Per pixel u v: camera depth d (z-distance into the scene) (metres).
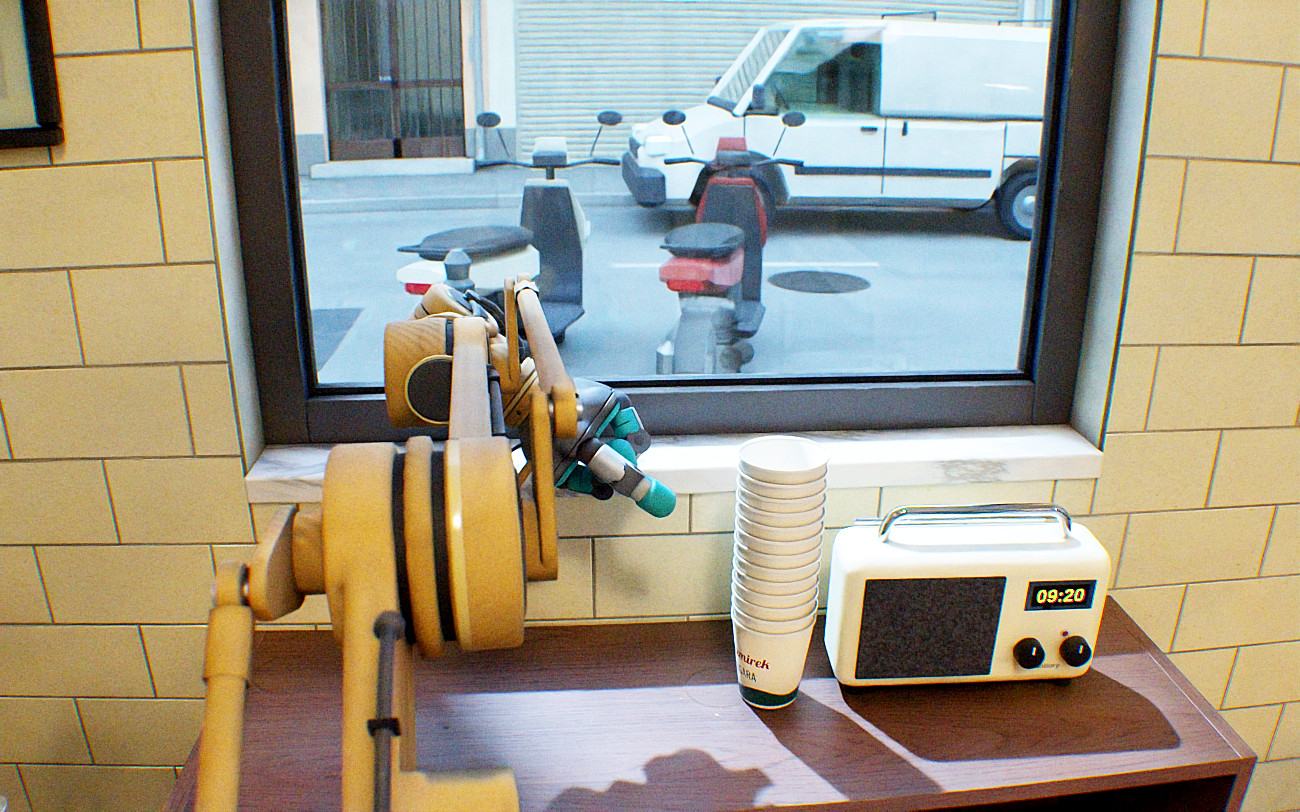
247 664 0.373
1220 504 1.110
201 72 0.881
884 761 0.868
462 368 0.691
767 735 0.907
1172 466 1.087
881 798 0.823
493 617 0.440
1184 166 0.965
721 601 1.100
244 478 1.004
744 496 0.877
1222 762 0.846
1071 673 0.946
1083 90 1.010
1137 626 1.062
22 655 1.065
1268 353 1.047
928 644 0.926
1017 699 0.947
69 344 0.946
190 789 0.819
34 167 0.885
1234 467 1.094
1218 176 0.971
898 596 0.907
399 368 0.748
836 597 0.944
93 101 0.868
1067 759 0.860
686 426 1.111
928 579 0.902
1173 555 1.129
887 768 0.859
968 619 0.917
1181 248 0.996
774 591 0.884
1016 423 1.140
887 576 0.903
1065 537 0.932
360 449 0.458
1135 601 1.148
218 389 0.975
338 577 0.421
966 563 0.904
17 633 1.055
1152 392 1.053
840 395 1.112
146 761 1.126
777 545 0.866
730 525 1.068
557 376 0.496
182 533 1.026
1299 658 1.205
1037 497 1.086
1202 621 1.168
